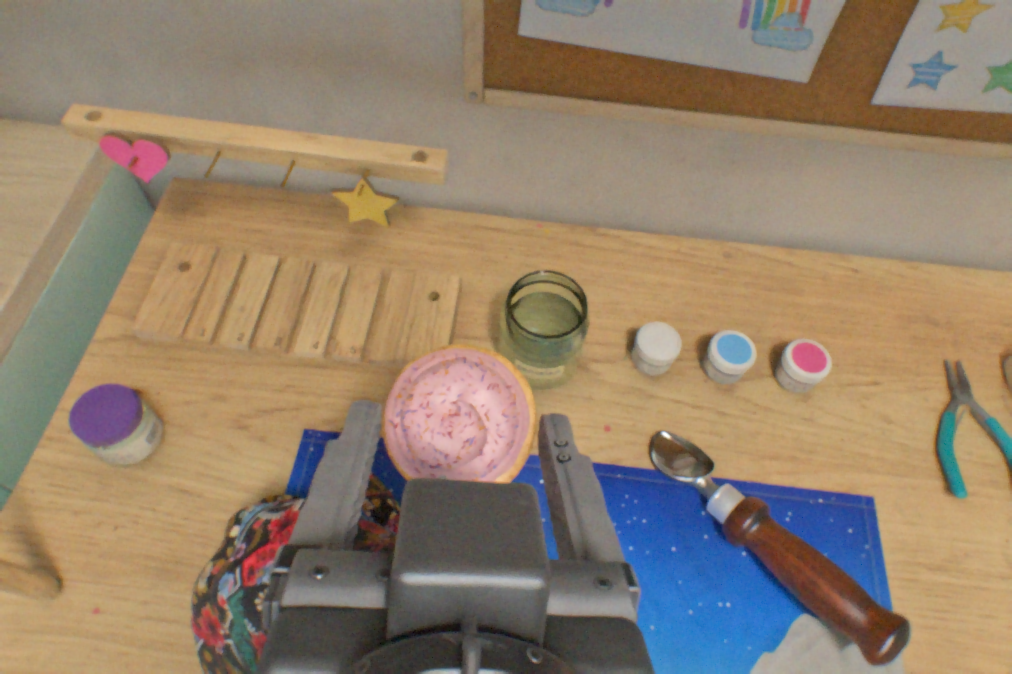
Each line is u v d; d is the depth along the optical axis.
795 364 0.577
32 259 0.573
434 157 0.466
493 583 0.141
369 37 0.550
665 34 0.505
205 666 0.412
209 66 0.591
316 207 0.678
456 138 0.629
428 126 0.620
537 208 0.696
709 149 0.610
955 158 0.593
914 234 0.675
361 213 0.480
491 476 0.276
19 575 0.443
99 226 0.652
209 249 0.619
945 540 0.542
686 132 0.597
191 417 0.560
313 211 0.675
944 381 0.615
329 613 0.154
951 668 0.496
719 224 0.689
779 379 0.599
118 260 0.687
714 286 0.655
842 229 0.679
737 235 0.700
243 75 0.595
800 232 0.688
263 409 0.567
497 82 0.562
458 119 0.610
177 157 0.689
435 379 0.267
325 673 0.141
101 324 0.599
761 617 0.504
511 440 0.272
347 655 0.144
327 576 0.167
